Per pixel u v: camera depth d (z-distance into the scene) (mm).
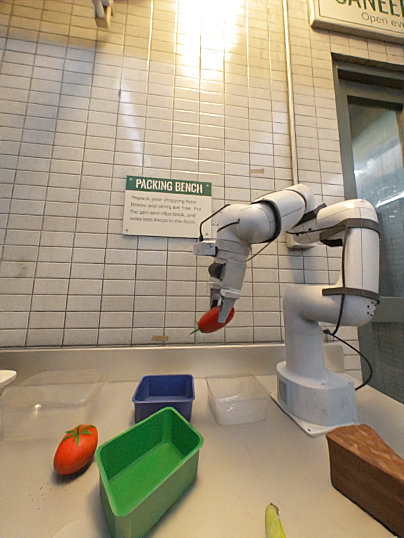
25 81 584
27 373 452
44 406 378
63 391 430
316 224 407
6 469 251
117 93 617
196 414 363
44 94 586
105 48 634
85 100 600
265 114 678
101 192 566
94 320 515
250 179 635
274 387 464
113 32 646
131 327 525
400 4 818
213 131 642
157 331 532
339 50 766
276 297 589
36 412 361
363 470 215
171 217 577
